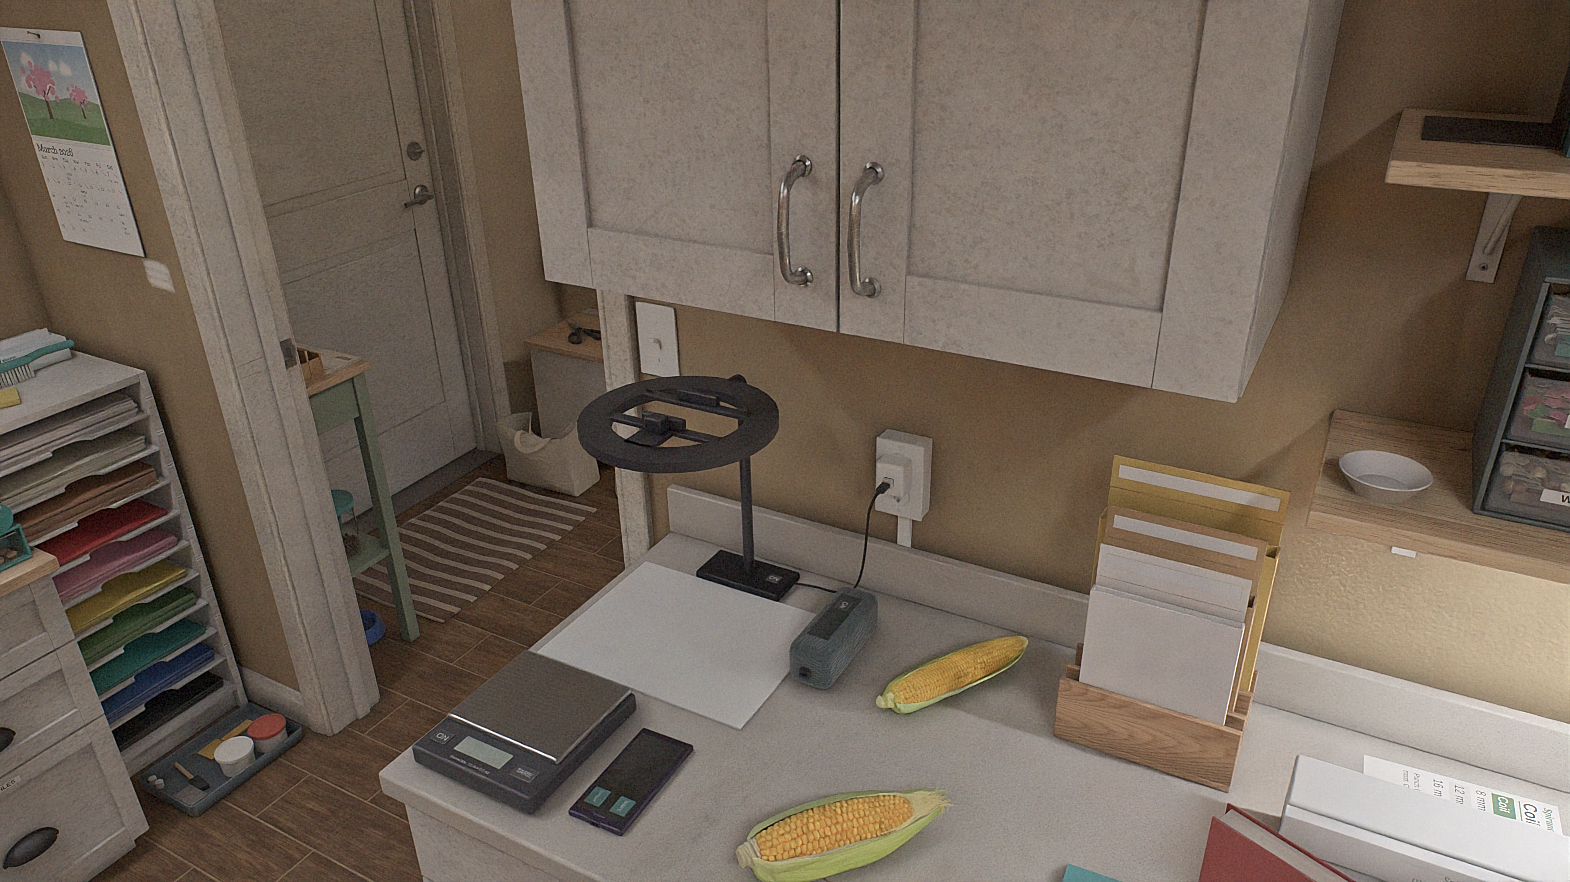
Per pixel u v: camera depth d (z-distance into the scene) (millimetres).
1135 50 858
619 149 1142
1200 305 905
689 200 1125
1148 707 1220
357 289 3398
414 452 3748
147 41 1940
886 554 1539
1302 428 1221
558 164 1180
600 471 3848
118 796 2243
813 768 1263
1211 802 1204
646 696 1382
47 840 2106
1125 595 1202
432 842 1327
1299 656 1301
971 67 926
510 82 3643
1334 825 1058
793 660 1379
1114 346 956
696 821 1195
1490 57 1001
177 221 2092
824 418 1542
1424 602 1233
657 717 1346
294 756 2598
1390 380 1156
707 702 1363
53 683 2083
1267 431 1242
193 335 2251
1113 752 1269
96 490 2339
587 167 1173
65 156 2205
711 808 1211
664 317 1605
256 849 2345
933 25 928
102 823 2233
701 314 1575
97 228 2252
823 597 1567
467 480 3809
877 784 1238
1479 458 1025
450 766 1242
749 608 1540
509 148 3702
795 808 1151
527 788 1203
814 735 1312
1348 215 1112
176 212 2083
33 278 2473
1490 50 999
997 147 943
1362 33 1042
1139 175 895
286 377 2318
